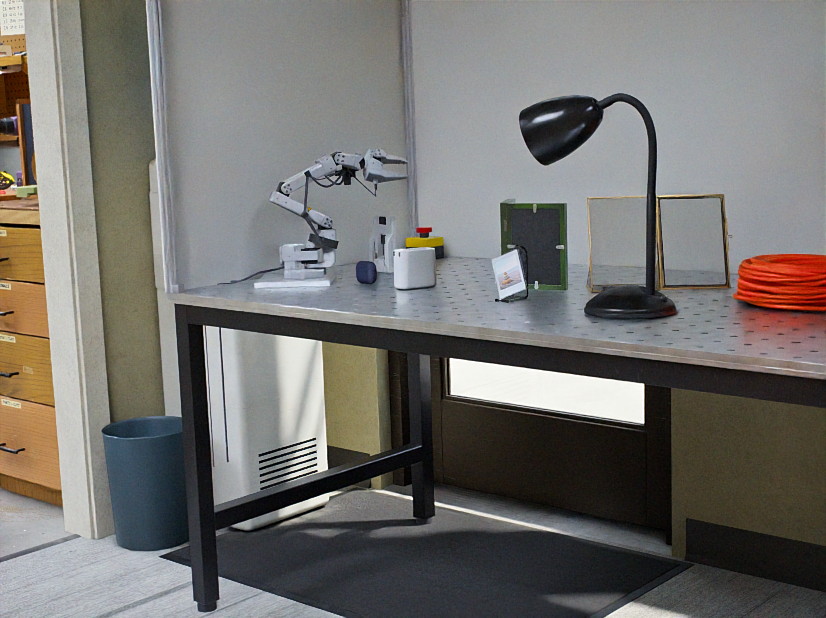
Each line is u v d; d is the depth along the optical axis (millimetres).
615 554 3061
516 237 2556
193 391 2720
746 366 1814
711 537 2971
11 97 4606
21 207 3435
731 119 2639
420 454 3291
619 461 3256
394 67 3182
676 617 2684
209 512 2779
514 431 3470
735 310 2213
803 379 1769
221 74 2776
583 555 3062
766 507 2870
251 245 2878
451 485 3650
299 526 3356
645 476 3211
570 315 2222
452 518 3377
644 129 2781
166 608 2834
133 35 3304
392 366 3646
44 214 3256
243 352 3230
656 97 2750
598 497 3315
